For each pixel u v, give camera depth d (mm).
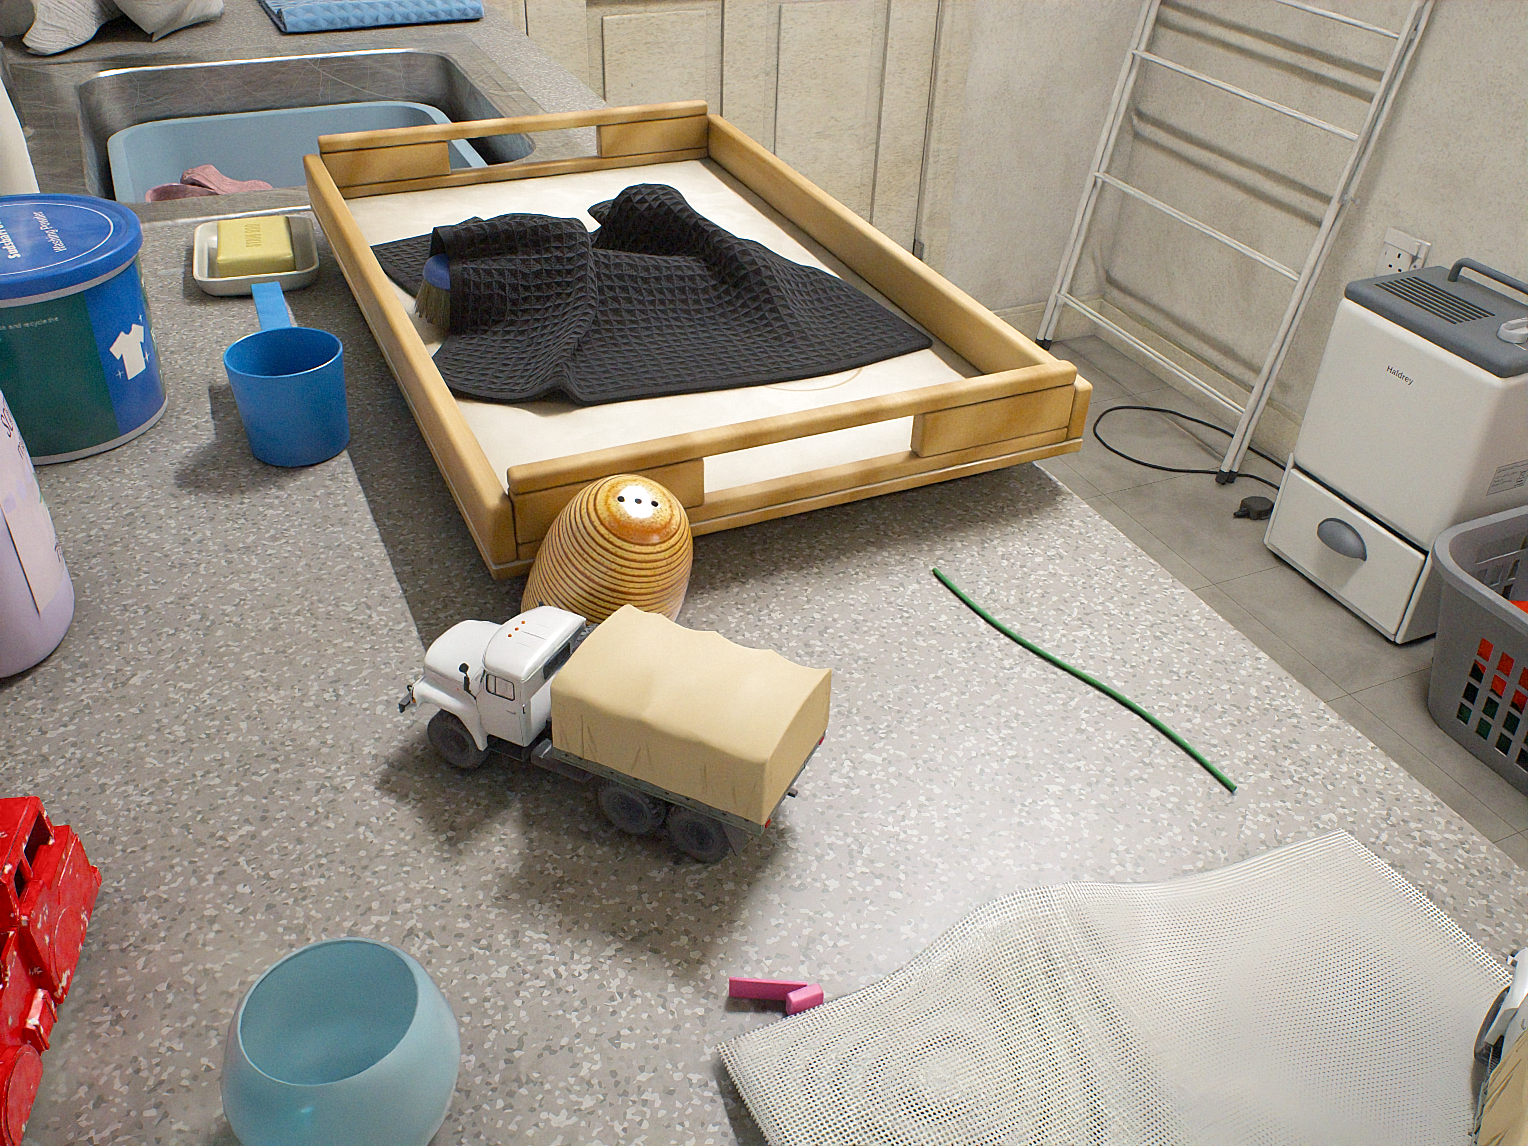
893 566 647
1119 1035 431
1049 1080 409
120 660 569
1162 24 2618
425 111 1377
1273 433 2563
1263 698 574
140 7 1364
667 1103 406
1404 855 501
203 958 444
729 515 626
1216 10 2482
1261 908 476
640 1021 430
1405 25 2045
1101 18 2575
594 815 504
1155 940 460
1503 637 1757
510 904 467
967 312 754
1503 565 1941
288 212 1004
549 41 2157
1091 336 2993
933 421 647
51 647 564
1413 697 1985
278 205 1006
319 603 607
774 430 609
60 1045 416
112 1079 407
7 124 786
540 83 1314
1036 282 2868
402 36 1430
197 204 1006
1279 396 2548
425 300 773
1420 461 1951
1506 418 1852
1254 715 564
